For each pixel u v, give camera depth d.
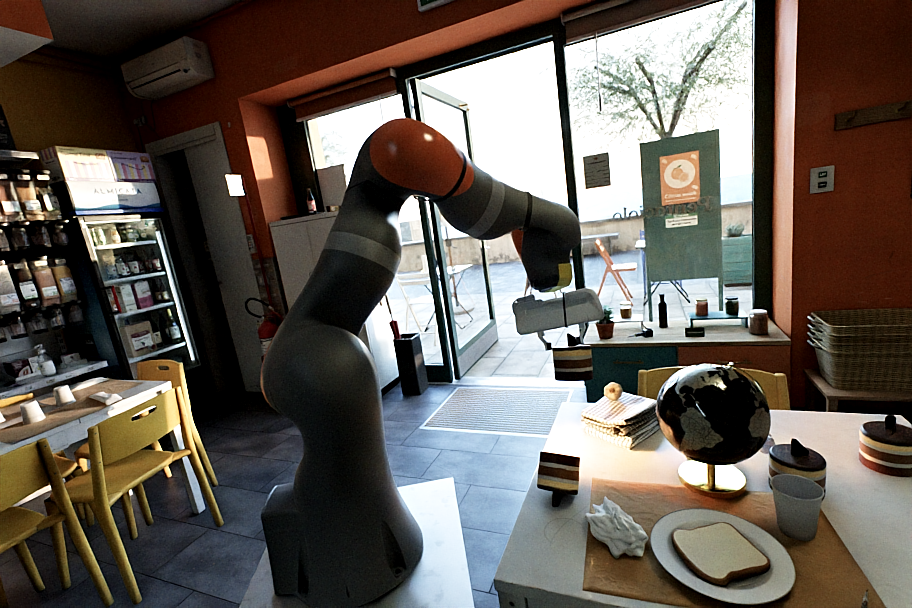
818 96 2.064
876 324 2.140
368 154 0.776
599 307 0.961
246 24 3.169
